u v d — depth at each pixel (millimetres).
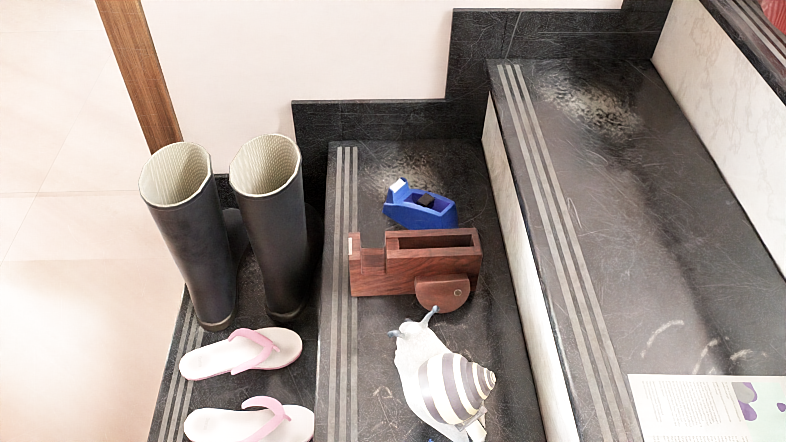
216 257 900
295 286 974
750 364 590
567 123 853
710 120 810
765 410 555
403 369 746
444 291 805
